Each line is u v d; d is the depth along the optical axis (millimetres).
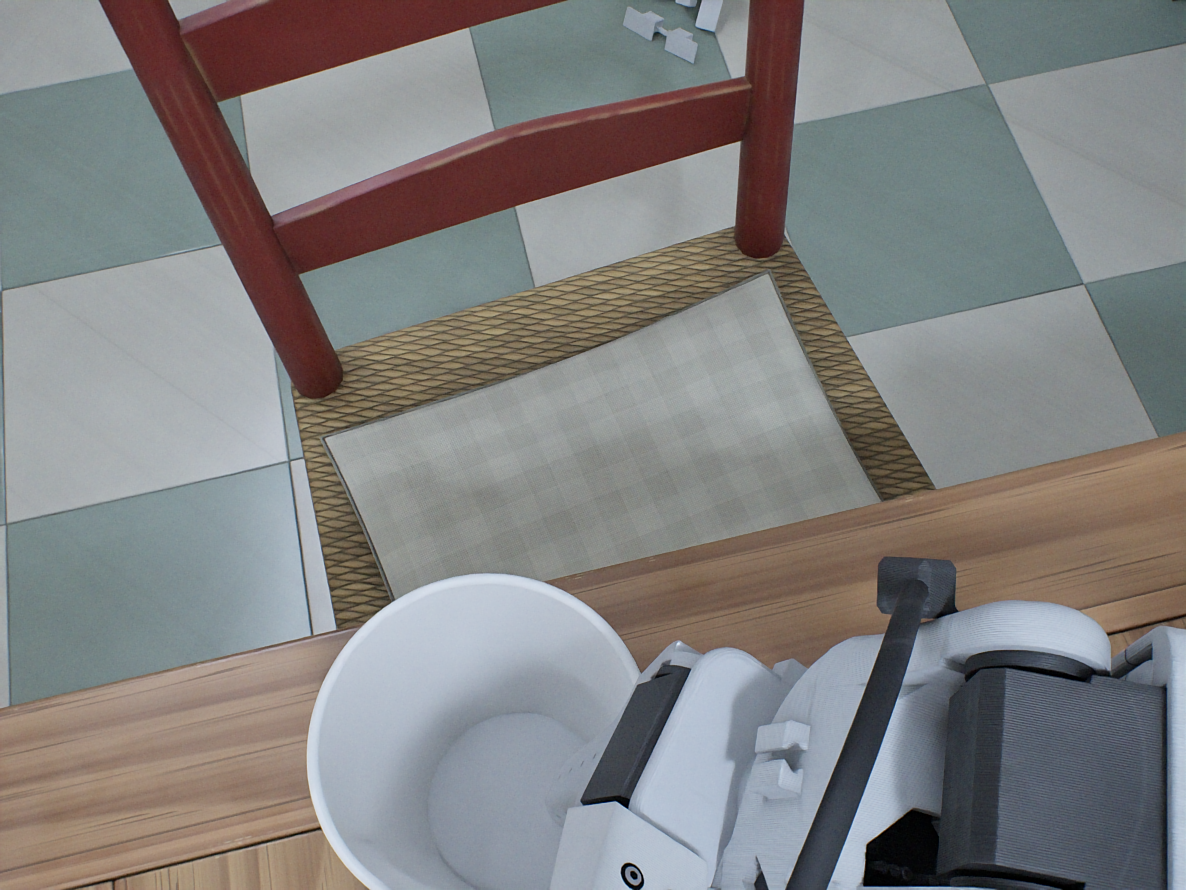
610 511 749
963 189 1437
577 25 1567
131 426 1334
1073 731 177
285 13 595
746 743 243
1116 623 435
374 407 823
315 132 1504
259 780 421
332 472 803
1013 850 170
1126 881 168
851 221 1422
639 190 1451
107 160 1495
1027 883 171
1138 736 177
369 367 837
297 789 419
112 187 1477
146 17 563
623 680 325
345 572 772
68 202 1469
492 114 1508
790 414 777
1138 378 1321
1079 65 1516
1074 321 1355
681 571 449
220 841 412
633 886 210
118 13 558
